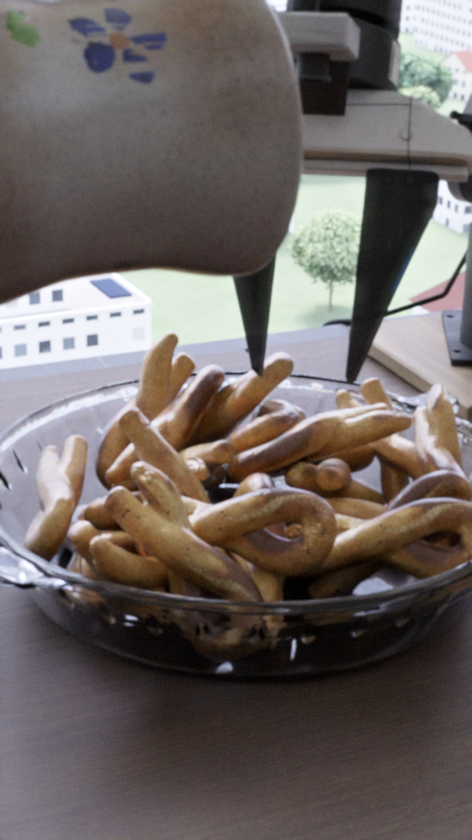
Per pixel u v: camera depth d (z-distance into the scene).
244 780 0.601
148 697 0.653
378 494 0.790
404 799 0.592
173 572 0.656
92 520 0.721
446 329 1.044
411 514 0.682
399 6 0.768
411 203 0.744
